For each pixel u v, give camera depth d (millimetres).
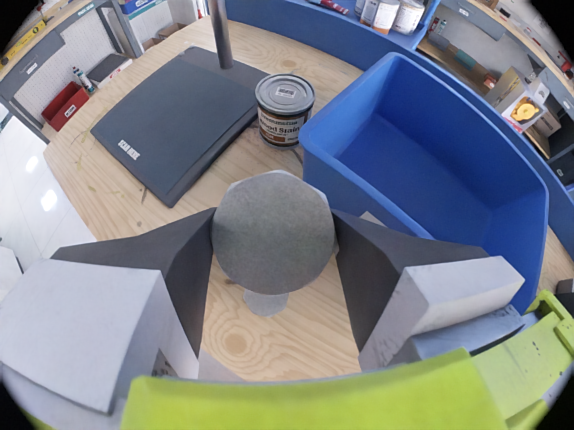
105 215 280
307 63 390
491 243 269
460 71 1400
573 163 1069
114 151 300
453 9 978
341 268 85
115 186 294
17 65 516
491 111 276
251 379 229
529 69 1159
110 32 1125
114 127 313
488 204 299
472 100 289
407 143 334
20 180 1193
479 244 287
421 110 284
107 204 285
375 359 53
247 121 322
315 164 205
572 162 1075
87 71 1216
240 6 394
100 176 299
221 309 253
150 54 398
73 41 937
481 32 1278
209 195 296
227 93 338
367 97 266
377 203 174
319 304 260
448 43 1423
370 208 199
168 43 411
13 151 1286
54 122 1005
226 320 249
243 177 306
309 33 383
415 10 479
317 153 183
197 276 66
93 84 1225
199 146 304
